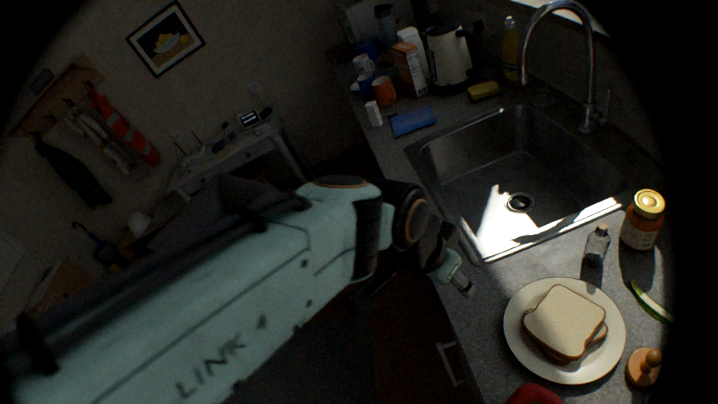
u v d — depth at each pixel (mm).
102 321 81
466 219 939
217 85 2211
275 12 1923
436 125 1012
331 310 1867
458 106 1027
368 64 1464
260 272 110
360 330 1699
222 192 1968
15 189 2375
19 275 2211
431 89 1148
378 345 1603
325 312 1878
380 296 1779
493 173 1002
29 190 2522
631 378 393
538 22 527
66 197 2657
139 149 2293
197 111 2326
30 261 2348
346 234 154
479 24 1053
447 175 1057
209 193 1982
